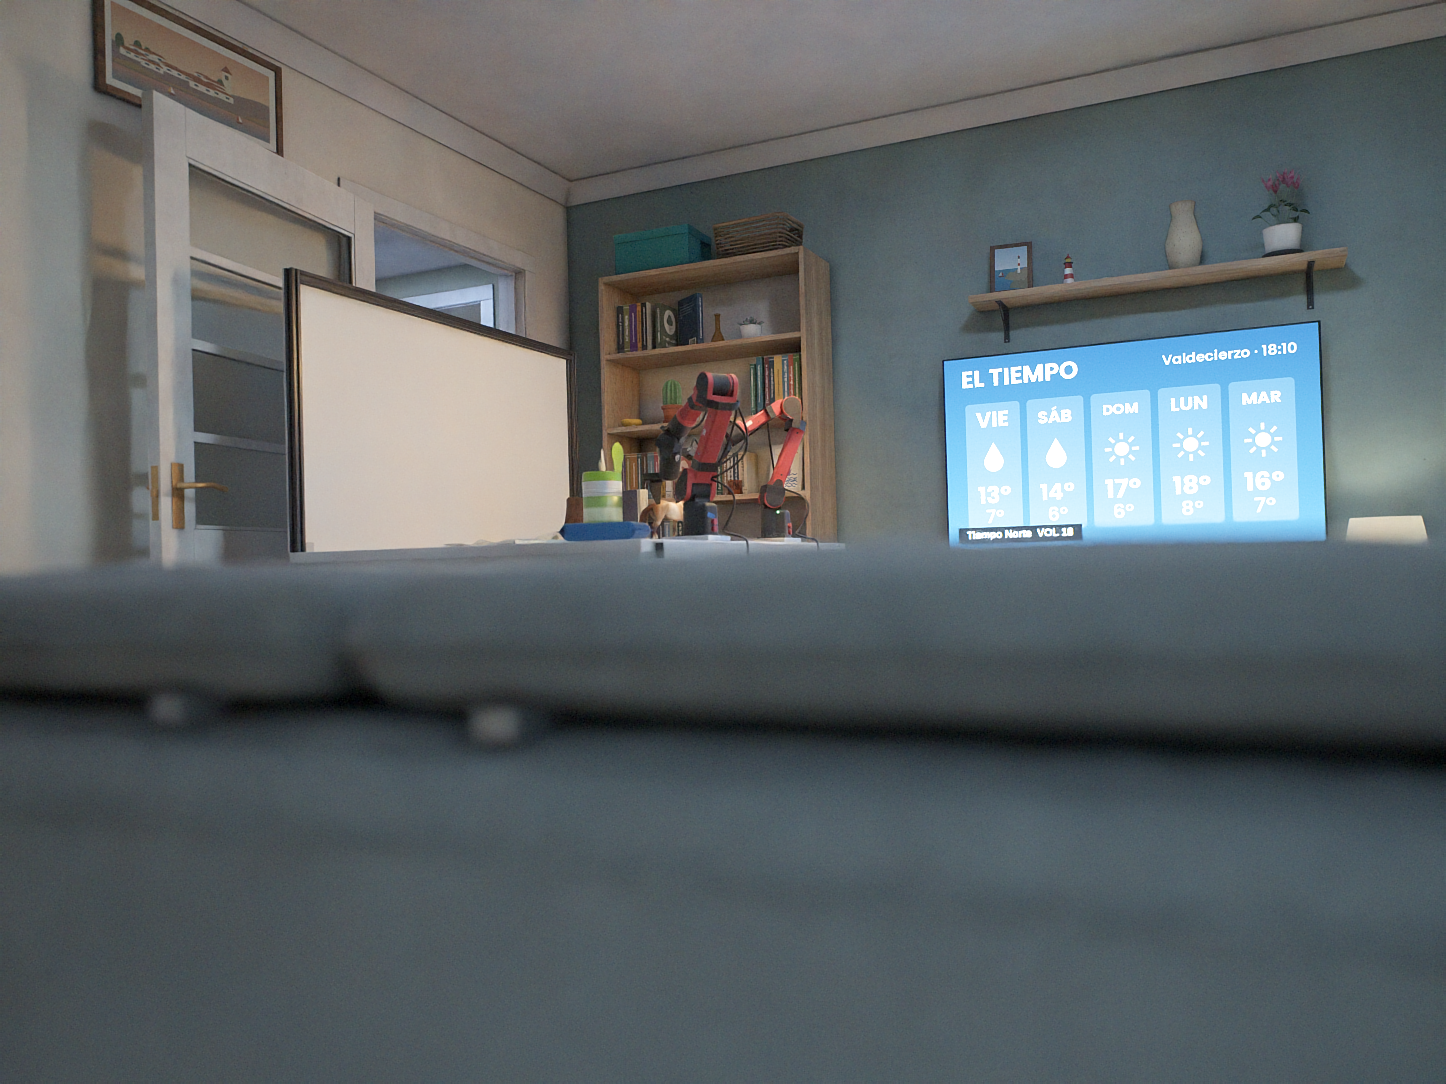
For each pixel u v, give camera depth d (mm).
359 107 3808
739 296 4573
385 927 582
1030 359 3988
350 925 593
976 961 448
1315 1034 396
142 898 664
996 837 454
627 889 519
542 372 4032
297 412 2928
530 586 581
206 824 635
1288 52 3702
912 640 473
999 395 4036
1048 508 3960
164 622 683
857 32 3576
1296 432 3621
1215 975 410
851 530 4383
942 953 454
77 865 689
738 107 4138
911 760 521
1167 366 3790
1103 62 3843
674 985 508
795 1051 482
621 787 540
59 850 697
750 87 3967
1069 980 433
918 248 4268
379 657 608
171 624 680
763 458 4525
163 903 656
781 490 3351
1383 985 387
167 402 2837
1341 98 3653
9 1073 718
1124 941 424
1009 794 469
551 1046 537
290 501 2926
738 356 4523
